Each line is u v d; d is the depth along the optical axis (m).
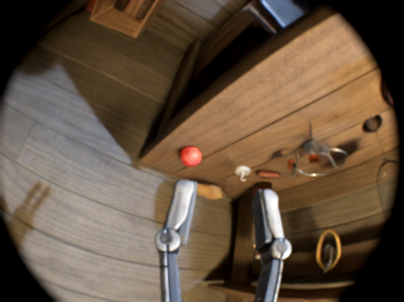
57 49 0.543
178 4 0.768
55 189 0.441
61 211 0.432
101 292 0.400
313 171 0.511
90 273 0.411
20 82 0.408
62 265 0.364
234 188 0.717
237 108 0.342
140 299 0.464
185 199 0.096
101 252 0.466
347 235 0.397
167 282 0.062
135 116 0.714
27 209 0.354
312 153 0.371
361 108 0.250
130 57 0.794
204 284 0.629
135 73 0.782
